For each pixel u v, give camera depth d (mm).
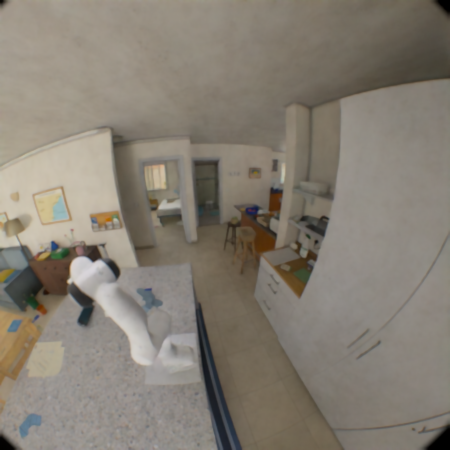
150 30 267
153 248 3184
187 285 1149
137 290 1046
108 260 427
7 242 1117
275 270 1255
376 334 328
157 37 316
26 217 1216
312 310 775
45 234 1438
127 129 1588
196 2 170
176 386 426
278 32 299
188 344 658
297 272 1160
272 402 630
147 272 1280
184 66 574
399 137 246
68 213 1479
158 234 3889
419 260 225
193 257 2879
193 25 282
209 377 901
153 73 589
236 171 4029
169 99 994
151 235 3105
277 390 728
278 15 208
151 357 348
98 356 472
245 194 4369
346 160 502
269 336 1300
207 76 706
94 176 1472
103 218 1689
